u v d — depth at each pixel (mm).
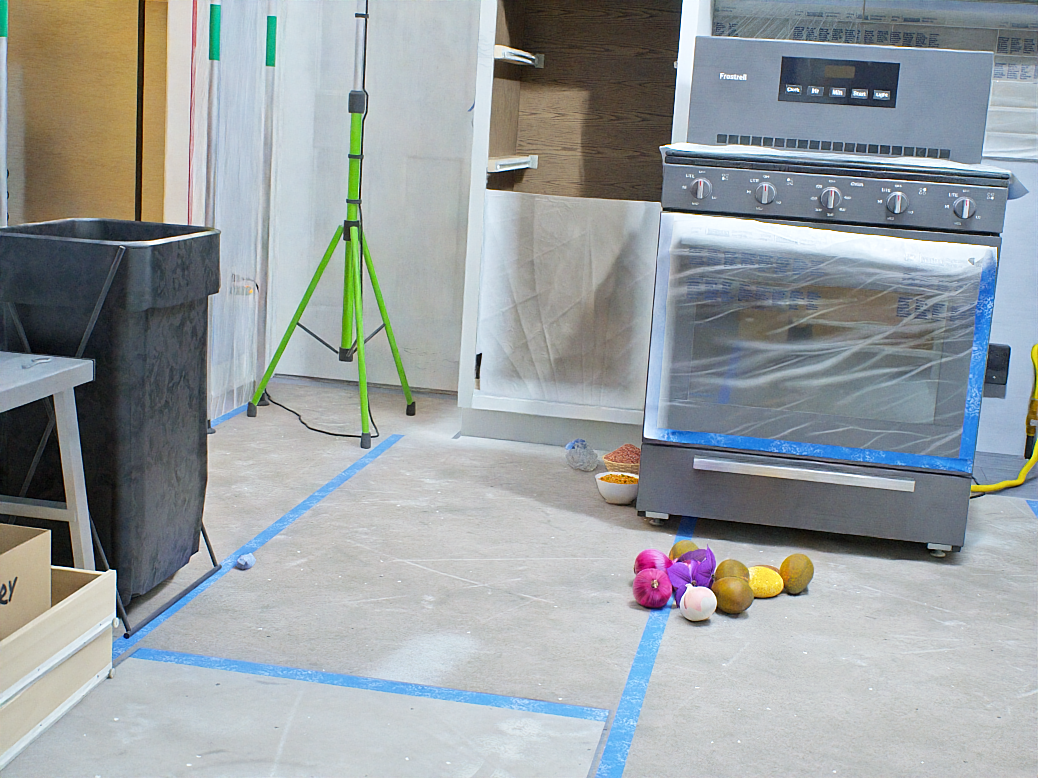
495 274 4372
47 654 2281
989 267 3318
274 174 5119
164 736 2308
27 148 5225
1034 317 4682
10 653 2167
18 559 2327
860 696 2651
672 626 2952
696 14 4131
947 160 3883
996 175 3311
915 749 2438
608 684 2632
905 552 3576
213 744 2290
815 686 2684
